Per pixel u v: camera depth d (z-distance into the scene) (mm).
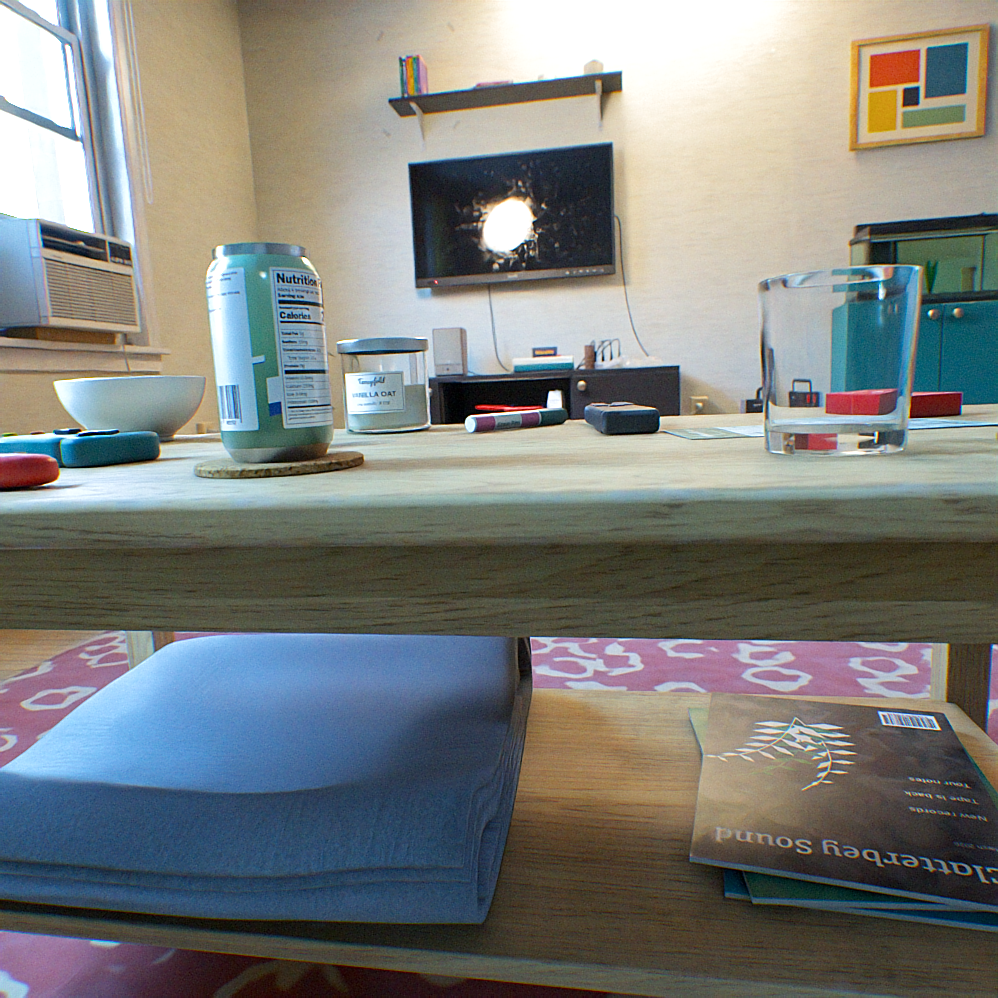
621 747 676
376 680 730
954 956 420
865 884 460
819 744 634
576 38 3182
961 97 2955
